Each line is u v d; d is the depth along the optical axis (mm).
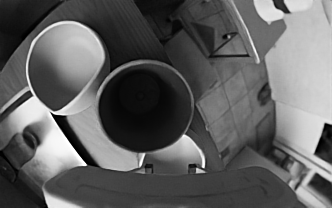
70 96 178
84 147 219
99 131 220
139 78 209
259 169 94
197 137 206
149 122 201
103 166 240
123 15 181
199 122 274
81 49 170
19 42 534
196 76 575
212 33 979
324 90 639
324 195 706
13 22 392
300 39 688
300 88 933
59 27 123
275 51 1040
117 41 191
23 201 202
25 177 181
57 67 165
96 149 227
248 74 1203
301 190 1256
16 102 148
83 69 179
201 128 280
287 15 676
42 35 111
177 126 164
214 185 85
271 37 446
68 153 211
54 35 133
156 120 200
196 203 55
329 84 564
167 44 504
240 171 100
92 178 92
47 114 167
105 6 168
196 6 882
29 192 199
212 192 76
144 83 213
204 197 74
